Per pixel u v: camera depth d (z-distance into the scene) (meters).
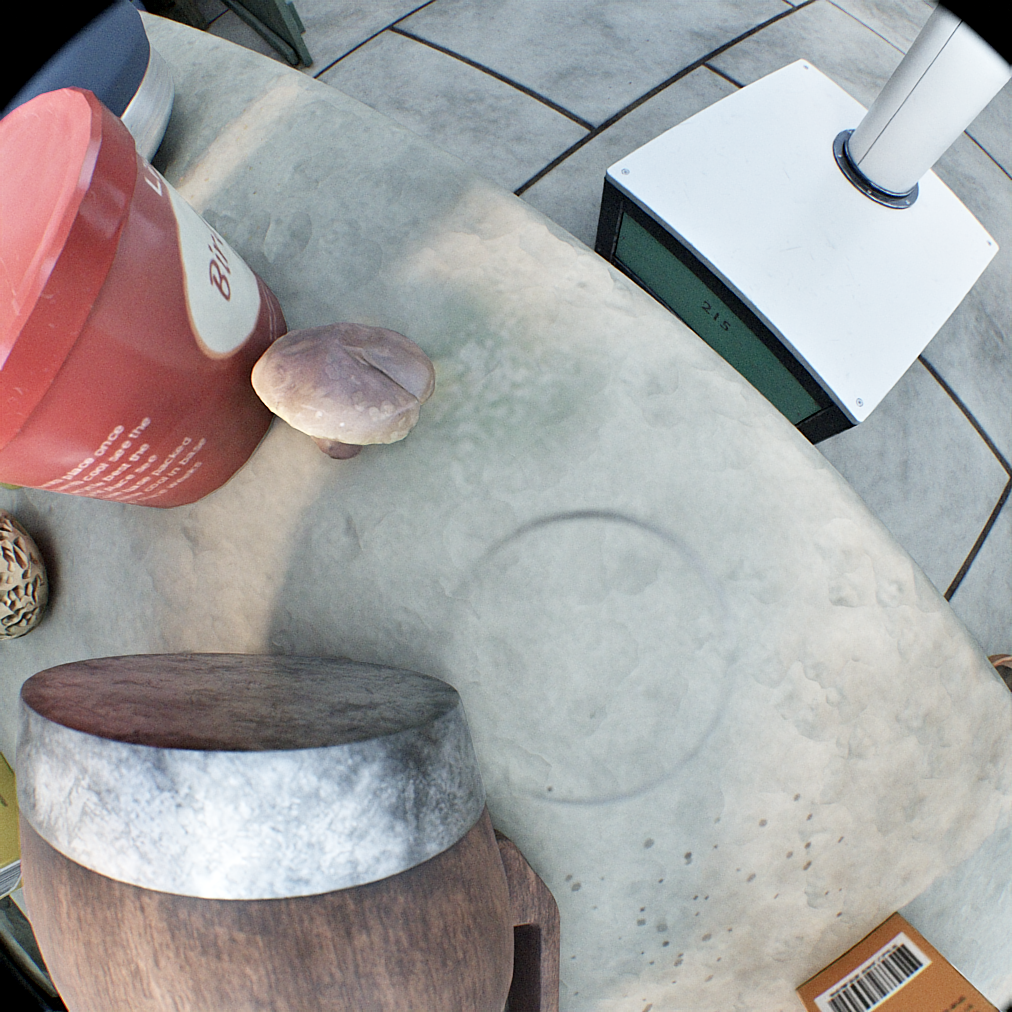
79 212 0.079
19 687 0.200
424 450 0.199
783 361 0.726
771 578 0.193
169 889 0.070
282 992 0.071
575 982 0.187
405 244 0.203
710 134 0.696
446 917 0.096
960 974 0.124
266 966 0.071
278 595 0.198
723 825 0.189
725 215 0.689
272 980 0.071
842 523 0.193
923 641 0.190
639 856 0.190
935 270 0.677
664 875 0.189
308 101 0.209
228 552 0.199
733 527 0.194
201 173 0.209
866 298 0.678
